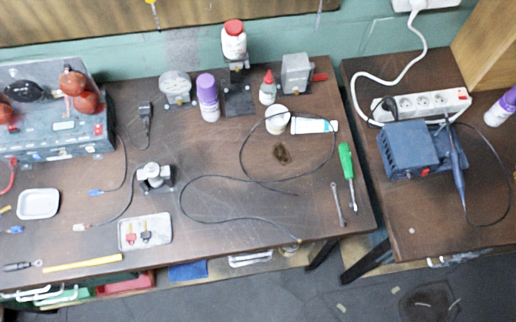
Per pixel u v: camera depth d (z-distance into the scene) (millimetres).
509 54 1089
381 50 1285
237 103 1174
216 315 1784
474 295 1837
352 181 1093
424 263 1729
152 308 1790
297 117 1166
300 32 1150
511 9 1026
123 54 1116
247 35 1126
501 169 1148
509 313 1810
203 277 1687
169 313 1784
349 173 1079
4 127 1052
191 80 1208
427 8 1074
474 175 1140
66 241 1017
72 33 995
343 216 1052
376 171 1138
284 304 1807
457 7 1163
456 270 1879
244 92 1189
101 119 1067
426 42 1286
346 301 1817
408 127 1098
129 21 989
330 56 1272
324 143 1136
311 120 1140
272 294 1822
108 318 1772
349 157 1091
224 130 1145
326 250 1480
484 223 1086
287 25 1118
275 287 1834
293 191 1079
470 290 1845
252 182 1087
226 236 1029
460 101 1184
